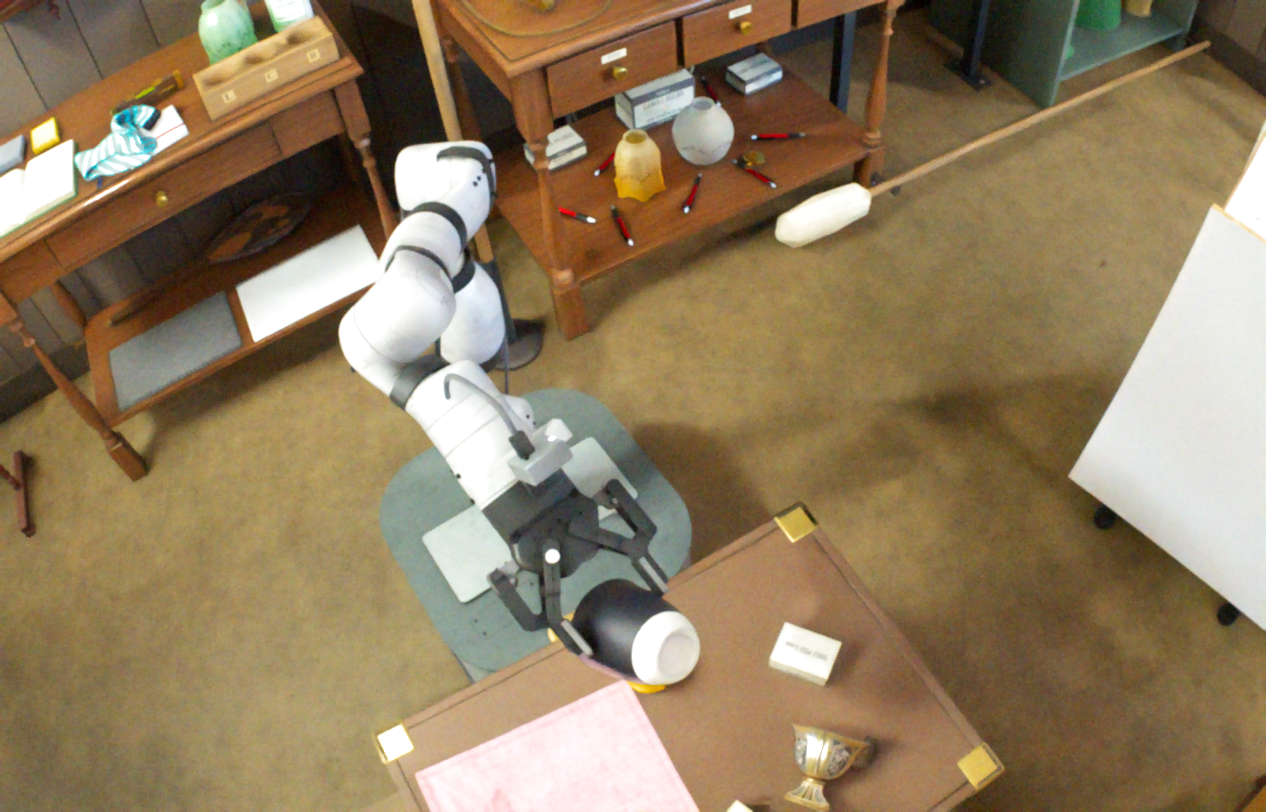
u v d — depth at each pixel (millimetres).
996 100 2615
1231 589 1514
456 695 1078
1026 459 1902
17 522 1997
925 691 1033
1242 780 1422
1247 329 1183
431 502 1615
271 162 1677
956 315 2142
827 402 2029
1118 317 2104
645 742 1029
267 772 1625
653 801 987
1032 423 1952
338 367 2193
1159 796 1441
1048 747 1538
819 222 2171
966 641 1684
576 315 2125
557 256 1959
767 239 2324
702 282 2255
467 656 1445
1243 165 2416
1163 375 1383
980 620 1705
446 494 1622
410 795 1006
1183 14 2643
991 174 2421
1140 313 2106
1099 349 2052
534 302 2259
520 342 2160
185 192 1610
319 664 1757
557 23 1581
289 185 2241
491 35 1577
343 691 1722
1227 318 1205
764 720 1034
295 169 2216
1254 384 1227
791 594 1123
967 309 2150
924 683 1041
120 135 1528
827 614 1103
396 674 1738
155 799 1589
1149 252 2222
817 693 1047
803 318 2169
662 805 983
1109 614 1675
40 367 2153
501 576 738
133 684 1740
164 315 2078
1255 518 1371
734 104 2385
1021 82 2614
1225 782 1428
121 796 1590
